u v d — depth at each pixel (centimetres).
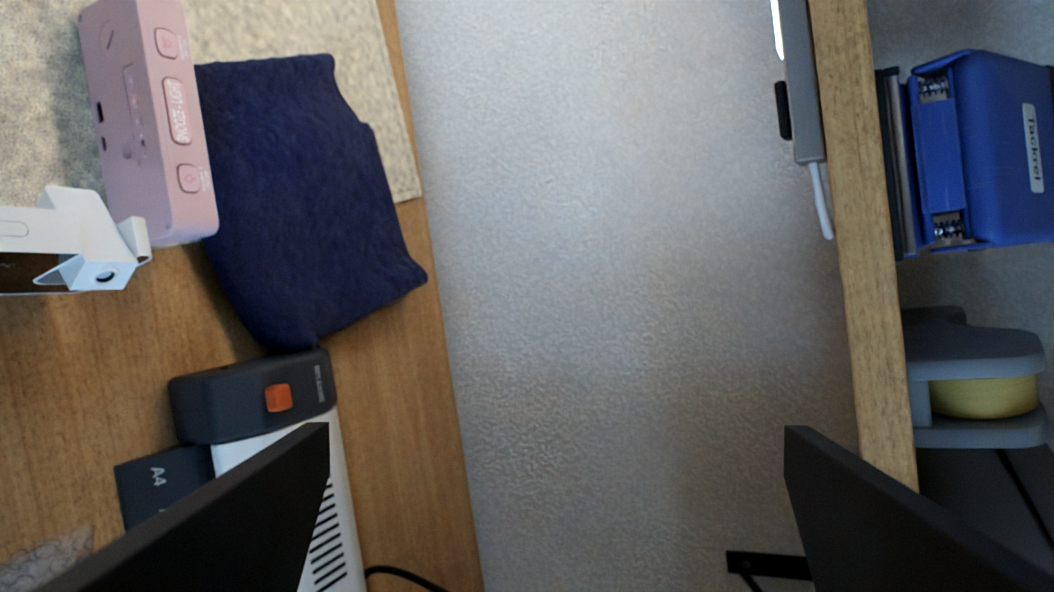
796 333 61.0
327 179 57.8
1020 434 35.4
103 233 35.2
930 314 45.2
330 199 57.9
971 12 51.8
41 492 39.0
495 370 77.1
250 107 52.6
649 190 65.8
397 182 71.7
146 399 45.2
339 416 61.2
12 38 39.6
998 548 6.8
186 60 42.3
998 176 33.0
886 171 35.7
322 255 56.9
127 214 42.5
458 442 77.9
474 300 77.3
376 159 65.3
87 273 33.7
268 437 45.7
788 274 60.7
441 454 74.7
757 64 59.7
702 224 63.8
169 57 41.2
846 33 30.0
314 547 48.1
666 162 64.7
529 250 73.0
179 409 45.5
